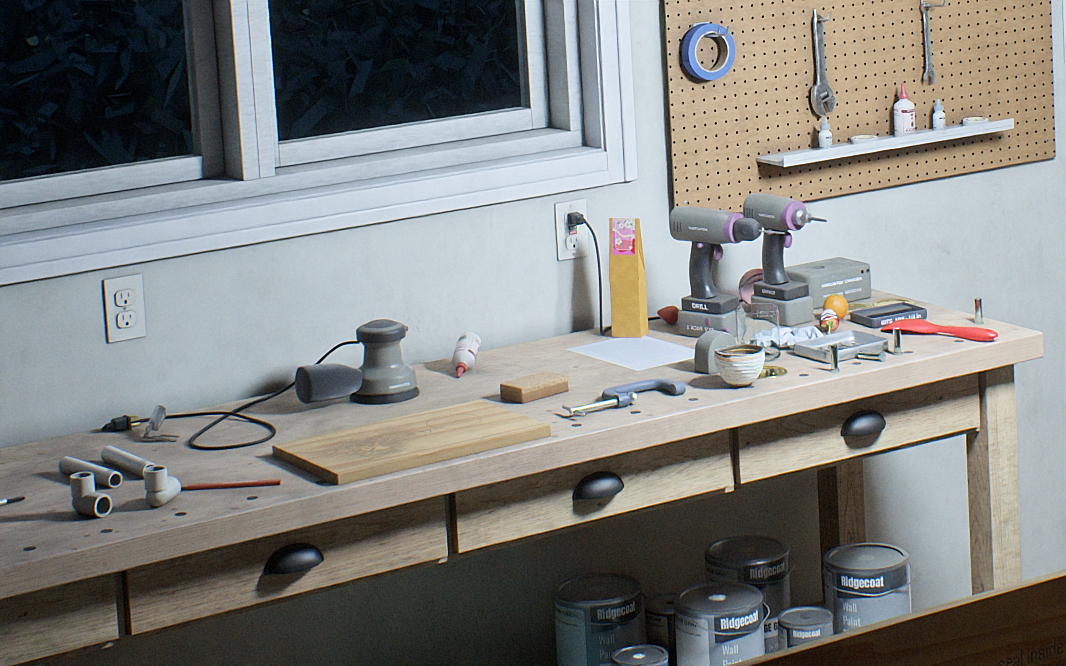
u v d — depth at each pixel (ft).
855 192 18.688
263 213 16.173
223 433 15.433
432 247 16.875
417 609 17.068
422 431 15.019
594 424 15.220
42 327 15.521
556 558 17.609
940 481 19.361
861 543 17.692
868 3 18.494
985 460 16.947
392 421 15.261
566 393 15.922
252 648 16.457
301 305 16.412
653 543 18.025
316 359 16.504
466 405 15.523
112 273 15.722
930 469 19.299
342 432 15.086
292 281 16.363
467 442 14.754
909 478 19.199
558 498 15.208
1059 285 19.815
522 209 17.211
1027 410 19.757
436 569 17.117
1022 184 19.525
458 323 17.031
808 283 17.716
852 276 17.888
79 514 14.029
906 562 17.325
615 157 17.521
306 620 16.642
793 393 15.826
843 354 16.355
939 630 11.717
